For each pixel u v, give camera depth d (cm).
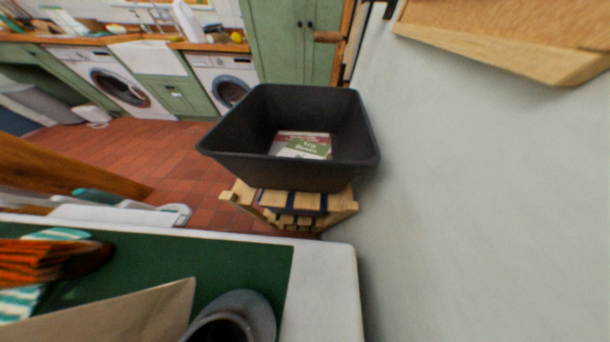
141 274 19.3
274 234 97.6
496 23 10.8
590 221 6.8
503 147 10.3
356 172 24.1
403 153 21.6
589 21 6.9
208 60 121.1
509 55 9.4
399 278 19.1
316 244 22.6
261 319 13.8
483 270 10.5
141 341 13.1
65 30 115.9
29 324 8.0
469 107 13.0
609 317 6.2
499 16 10.7
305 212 57.8
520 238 9.0
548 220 8.0
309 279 19.5
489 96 11.6
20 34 115.0
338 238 54.2
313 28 95.9
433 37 16.4
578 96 7.6
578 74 7.0
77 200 58.8
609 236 6.4
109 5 128.2
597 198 6.7
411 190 19.0
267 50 109.5
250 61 119.2
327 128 53.7
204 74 132.2
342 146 44.0
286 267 20.2
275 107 47.6
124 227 23.5
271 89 42.4
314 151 47.7
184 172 131.8
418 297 15.8
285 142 50.6
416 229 17.3
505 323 9.1
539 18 8.6
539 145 8.7
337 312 17.4
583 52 6.7
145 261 20.3
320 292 18.6
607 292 6.3
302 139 52.0
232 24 133.2
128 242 21.8
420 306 15.4
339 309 17.6
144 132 171.3
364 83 46.2
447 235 13.5
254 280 19.2
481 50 11.1
